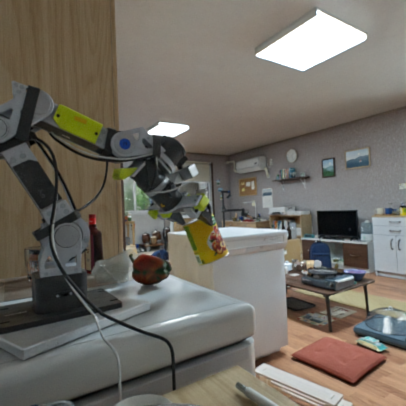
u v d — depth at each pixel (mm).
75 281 512
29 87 488
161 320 502
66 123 521
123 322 458
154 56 2644
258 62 2831
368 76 3249
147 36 2336
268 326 2044
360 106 4261
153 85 3257
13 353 396
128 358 434
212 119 4598
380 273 4278
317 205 5625
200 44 2480
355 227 4750
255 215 6940
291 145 6109
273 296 2080
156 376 462
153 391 451
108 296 572
